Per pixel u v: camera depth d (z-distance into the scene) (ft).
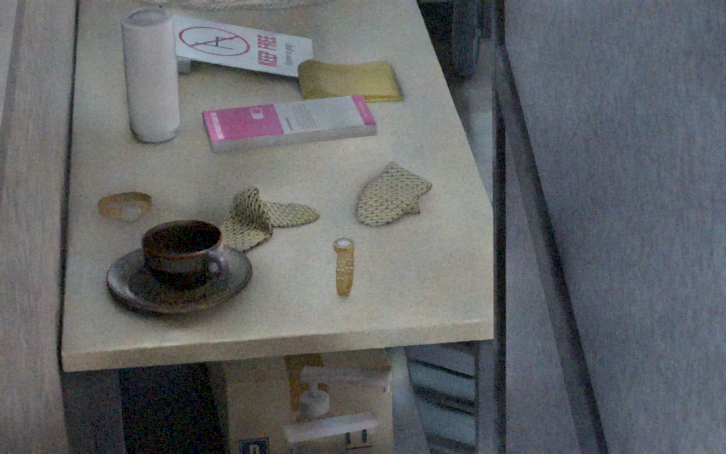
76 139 8.919
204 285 7.641
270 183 8.463
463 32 15.344
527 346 4.029
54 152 7.979
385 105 9.130
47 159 7.560
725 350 1.971
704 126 2.031
